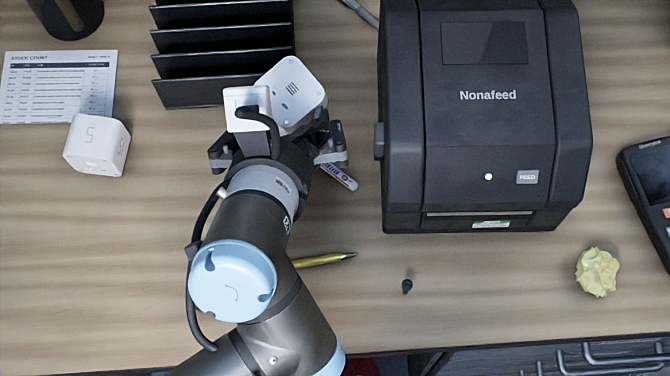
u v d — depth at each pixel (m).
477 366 1.242
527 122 0.756
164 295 0.877
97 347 0.858
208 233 0.565
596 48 0.981
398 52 0.778
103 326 0.866
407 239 0.899
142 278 0.884
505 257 0.892
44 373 0.849
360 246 0.896
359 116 0.950
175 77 0.934
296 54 0.978
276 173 0.630
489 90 0.766
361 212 0.910
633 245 0.896
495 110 0.759
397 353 0.868
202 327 0.865
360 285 0.881
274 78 0.767
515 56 0.774
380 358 1.747
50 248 0.895
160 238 0.899
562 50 0.778
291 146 0.664
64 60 0.973
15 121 0.946
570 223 0.905
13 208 0.911
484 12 0.792
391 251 0.894
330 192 0.918
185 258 0.891
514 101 0.762
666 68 0.972
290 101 0.767
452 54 0.774
